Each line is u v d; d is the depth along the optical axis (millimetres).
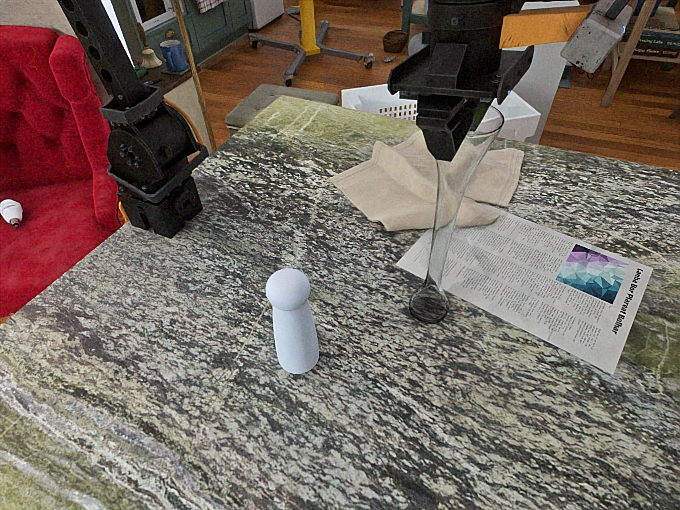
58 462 461
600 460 448
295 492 433
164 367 536
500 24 327
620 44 2948
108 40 534
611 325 562
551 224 701
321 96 2071
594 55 282
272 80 3172
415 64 386
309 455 458
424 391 504
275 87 2153
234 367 533
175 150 627
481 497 426
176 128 620
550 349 539
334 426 478
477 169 778
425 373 521
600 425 472
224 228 716
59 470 455
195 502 430
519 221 708
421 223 691
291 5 4409
